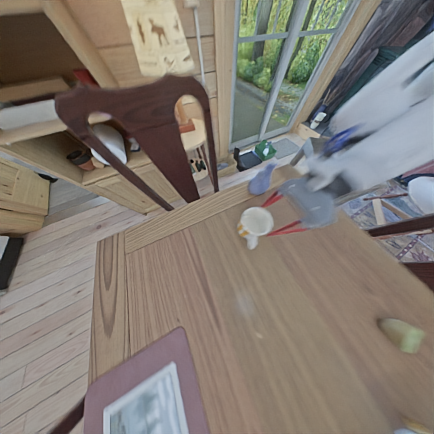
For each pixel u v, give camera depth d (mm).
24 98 456
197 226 344
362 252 300
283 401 190
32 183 1254
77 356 716
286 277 277
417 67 119
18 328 784
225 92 925
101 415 184
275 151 1501
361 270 280
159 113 283
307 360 212
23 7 260
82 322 794
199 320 242
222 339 228
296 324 236
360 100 152
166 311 250
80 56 335
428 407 184
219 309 250
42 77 512
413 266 312
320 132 1598
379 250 301
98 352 221
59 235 1104
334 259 293
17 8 258
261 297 259
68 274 940
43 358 714
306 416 183
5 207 972
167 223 350
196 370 209
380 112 146
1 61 445
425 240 1007
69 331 773
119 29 517
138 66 628
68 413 217
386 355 213
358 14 920
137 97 248
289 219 349
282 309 248
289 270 284
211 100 939
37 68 490
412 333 195
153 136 322
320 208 172
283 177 432
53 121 448
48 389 654
